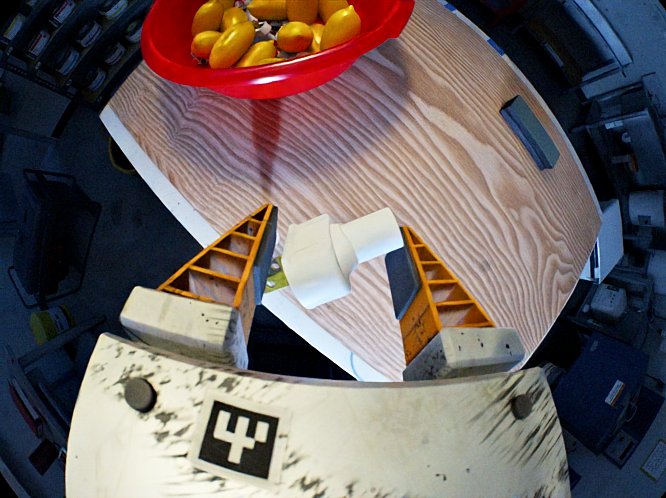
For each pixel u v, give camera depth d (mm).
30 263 593
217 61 256
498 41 1227
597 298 1335
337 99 354
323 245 81
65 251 962
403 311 86
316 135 357
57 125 868
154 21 187
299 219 367
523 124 349
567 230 423
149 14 174
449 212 388
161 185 342
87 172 1054
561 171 408
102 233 1115
